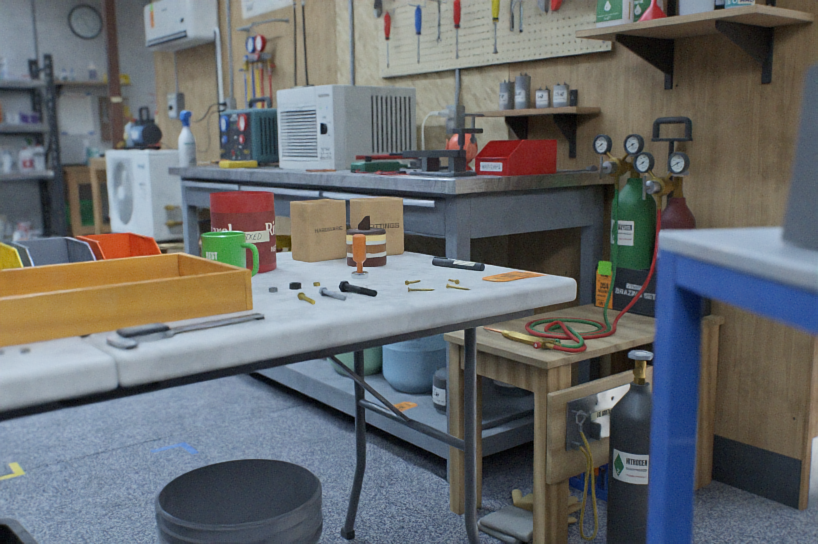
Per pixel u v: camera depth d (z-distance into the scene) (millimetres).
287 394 3271
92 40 8236
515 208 2344
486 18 2905
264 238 1650
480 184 2195
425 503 2272
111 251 1688
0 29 7716
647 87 2437
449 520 2169
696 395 812
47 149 7747
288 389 3337
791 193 682
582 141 2655
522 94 2704
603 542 2040
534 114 2635
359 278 1563
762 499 2269
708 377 2299
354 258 1565
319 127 3001
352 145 2989
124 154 4770
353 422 2935
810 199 658
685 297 793
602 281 2417
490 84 2963
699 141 2320
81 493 2367
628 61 2480
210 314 1246
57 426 2935
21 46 7844
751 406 2283
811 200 656
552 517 1951
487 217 2281
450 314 1354
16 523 1487
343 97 2941
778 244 705
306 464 2558
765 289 640
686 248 759
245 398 3227
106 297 1145
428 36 3167
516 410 2556
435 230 2293
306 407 3108
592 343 2014
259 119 3499
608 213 2604
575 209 2504
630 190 2353
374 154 3054
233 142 3637
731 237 758
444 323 1350
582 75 2625
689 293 793
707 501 2261
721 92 2250
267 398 3224
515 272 1606
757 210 2205
